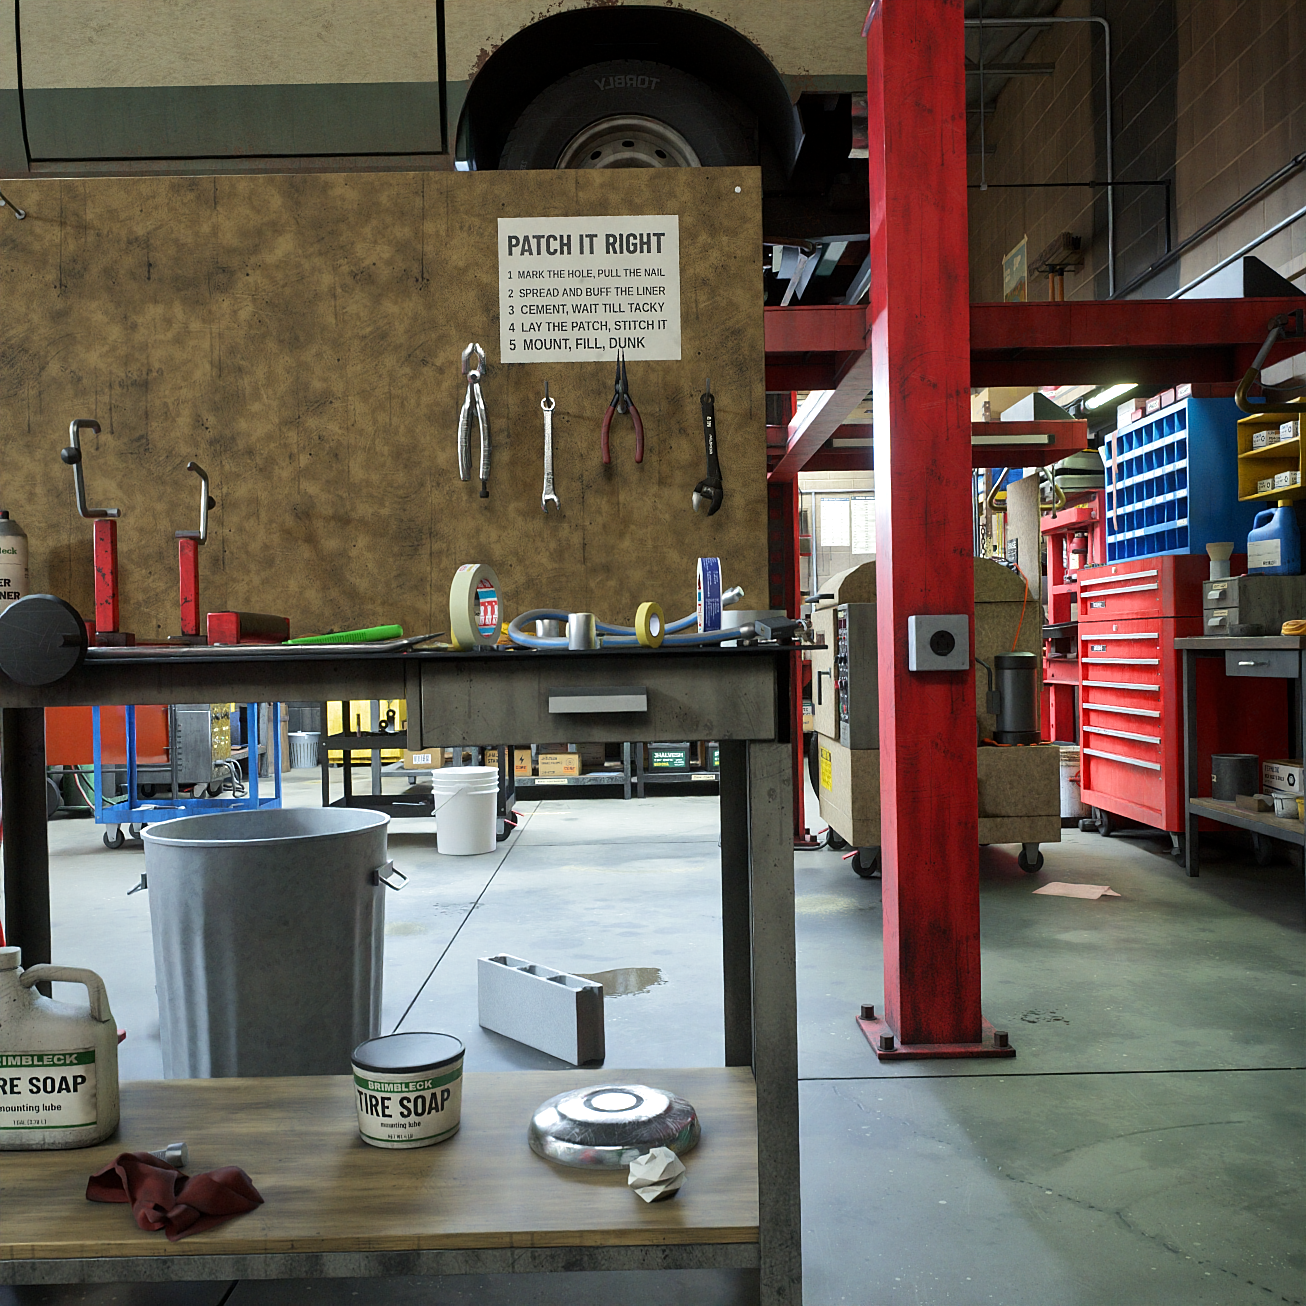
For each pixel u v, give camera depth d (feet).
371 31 10.737
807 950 12.074
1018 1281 5.743
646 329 6.803
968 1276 5.798
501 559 6.812
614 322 6.801
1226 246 17.476
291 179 6.784
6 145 10.831
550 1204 5.163
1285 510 14.708
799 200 12.574
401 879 16.325
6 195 6.776
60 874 17.236
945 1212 6.455
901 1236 6.203
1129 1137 7.380
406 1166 5.575
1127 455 17.854
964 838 8.995
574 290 6.798
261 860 7.171
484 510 6.809
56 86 10.744
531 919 13.725
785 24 10.758
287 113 10.797
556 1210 5.106
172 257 6.785
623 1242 4.925
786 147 11.684
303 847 7.259
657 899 14.683
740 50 11.136
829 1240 6.176
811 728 32.699
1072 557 20.549
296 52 10.742
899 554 8.972
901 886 8.996
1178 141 18.931
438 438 6.803
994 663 16.000
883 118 8.954
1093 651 18.668
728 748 6.810
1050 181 24.700
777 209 12.574
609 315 6.801
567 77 10.973
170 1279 4.915
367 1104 5.799
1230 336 10.414
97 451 6.793
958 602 8.978
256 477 6.799
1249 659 13.727
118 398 6.791
